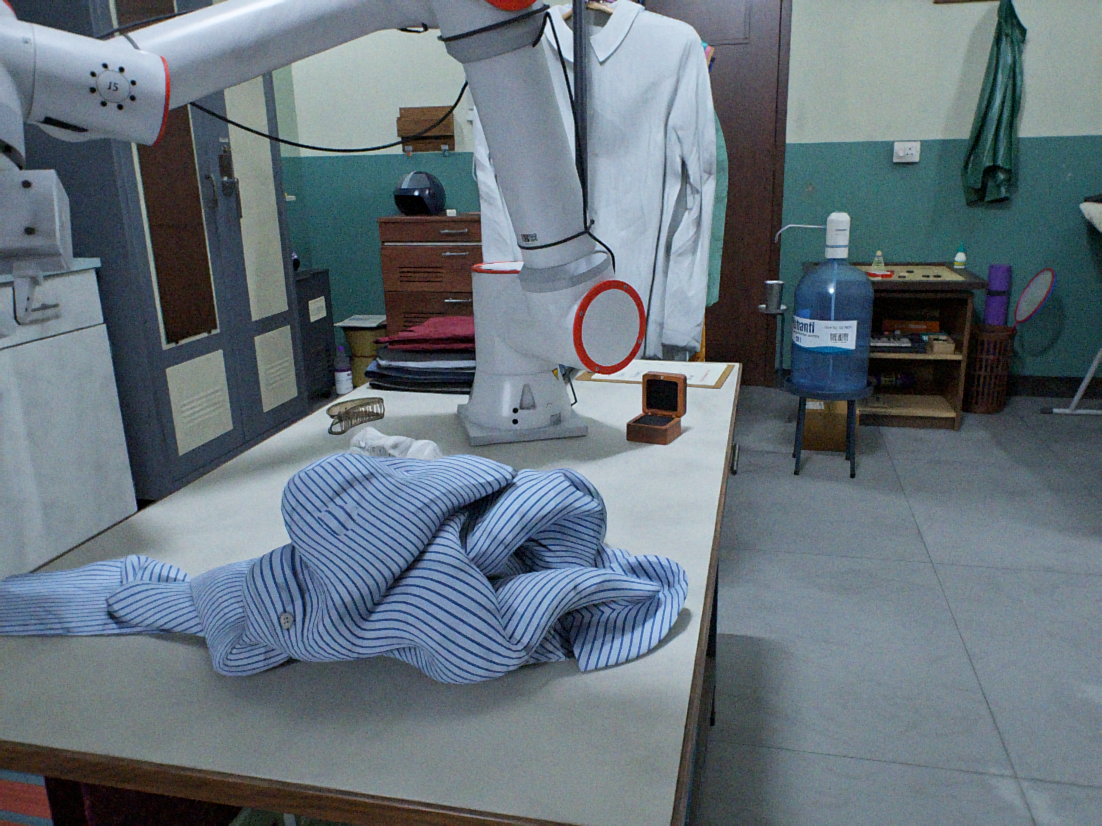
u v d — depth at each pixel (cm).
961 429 360.1
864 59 382.5
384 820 52.8
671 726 58.7
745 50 391.9
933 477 308.2
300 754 56.8
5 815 156.6
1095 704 180.8
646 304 179.4
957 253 372.6
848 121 390.7
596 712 60.4
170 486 280.8
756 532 266.9
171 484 281.3
